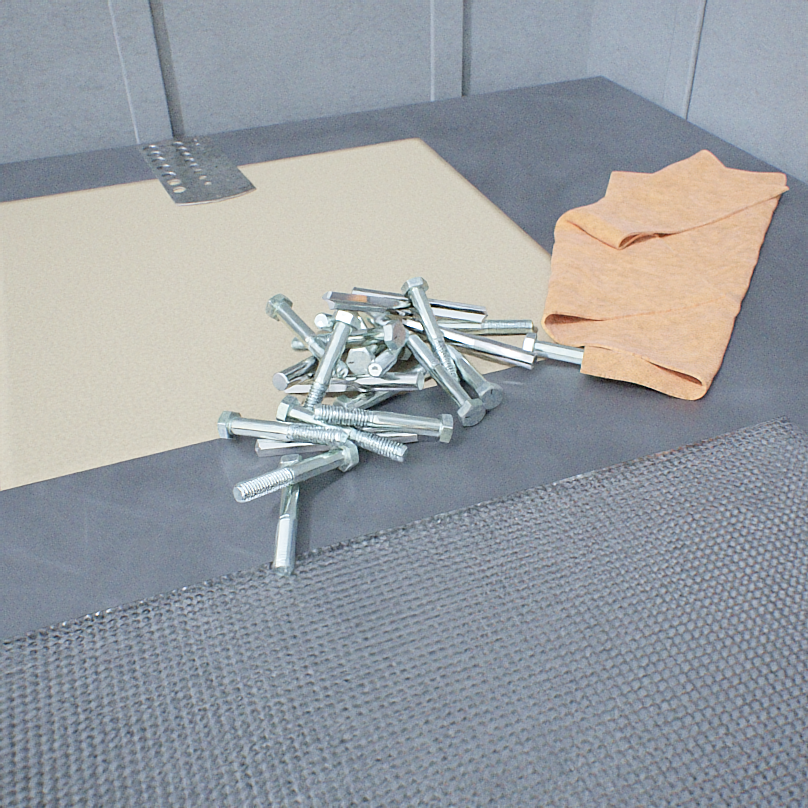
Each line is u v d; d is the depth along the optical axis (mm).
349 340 490
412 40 907
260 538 412
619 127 822
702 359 504
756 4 740
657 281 582
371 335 483
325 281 604
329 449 461
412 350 505
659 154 769
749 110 774
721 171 719
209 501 433
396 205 698
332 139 815
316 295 589
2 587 392
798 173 738
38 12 779
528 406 487
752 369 511
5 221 689
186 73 848
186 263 629
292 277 609
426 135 818
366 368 477
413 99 942
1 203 716
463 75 947
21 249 651
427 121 847
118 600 384
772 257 616
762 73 751
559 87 917
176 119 867
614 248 621
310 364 484
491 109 870
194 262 629
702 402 487
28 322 569
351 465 441
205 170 758
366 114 867
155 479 446
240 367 523
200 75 853
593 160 762
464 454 456
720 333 526
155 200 715
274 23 852
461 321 538
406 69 922
